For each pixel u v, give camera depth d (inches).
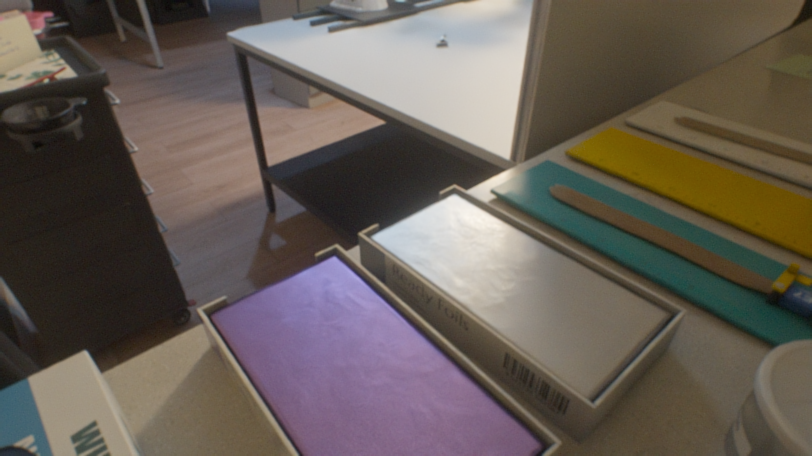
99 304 54.98
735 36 57.60
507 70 55.16
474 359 16.49
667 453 13.88
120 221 51.96
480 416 13.04
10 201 44.57
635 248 20.39
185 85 134.62
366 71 55.21
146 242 55.08
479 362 16.33
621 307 16.16
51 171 45.61
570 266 17.79
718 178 24.76
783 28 70.88
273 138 108.77
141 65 147.96
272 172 79.13
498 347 15.14
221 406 15.17
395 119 48.25
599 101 41.77
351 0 72.53
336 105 123.02
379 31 67.91
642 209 22.64
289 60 58.40
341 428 12.79
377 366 14.34
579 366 14.30
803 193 24.48
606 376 14.01
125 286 55.98
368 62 57.63
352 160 82.09
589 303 16.31
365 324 15.64
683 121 29.60
